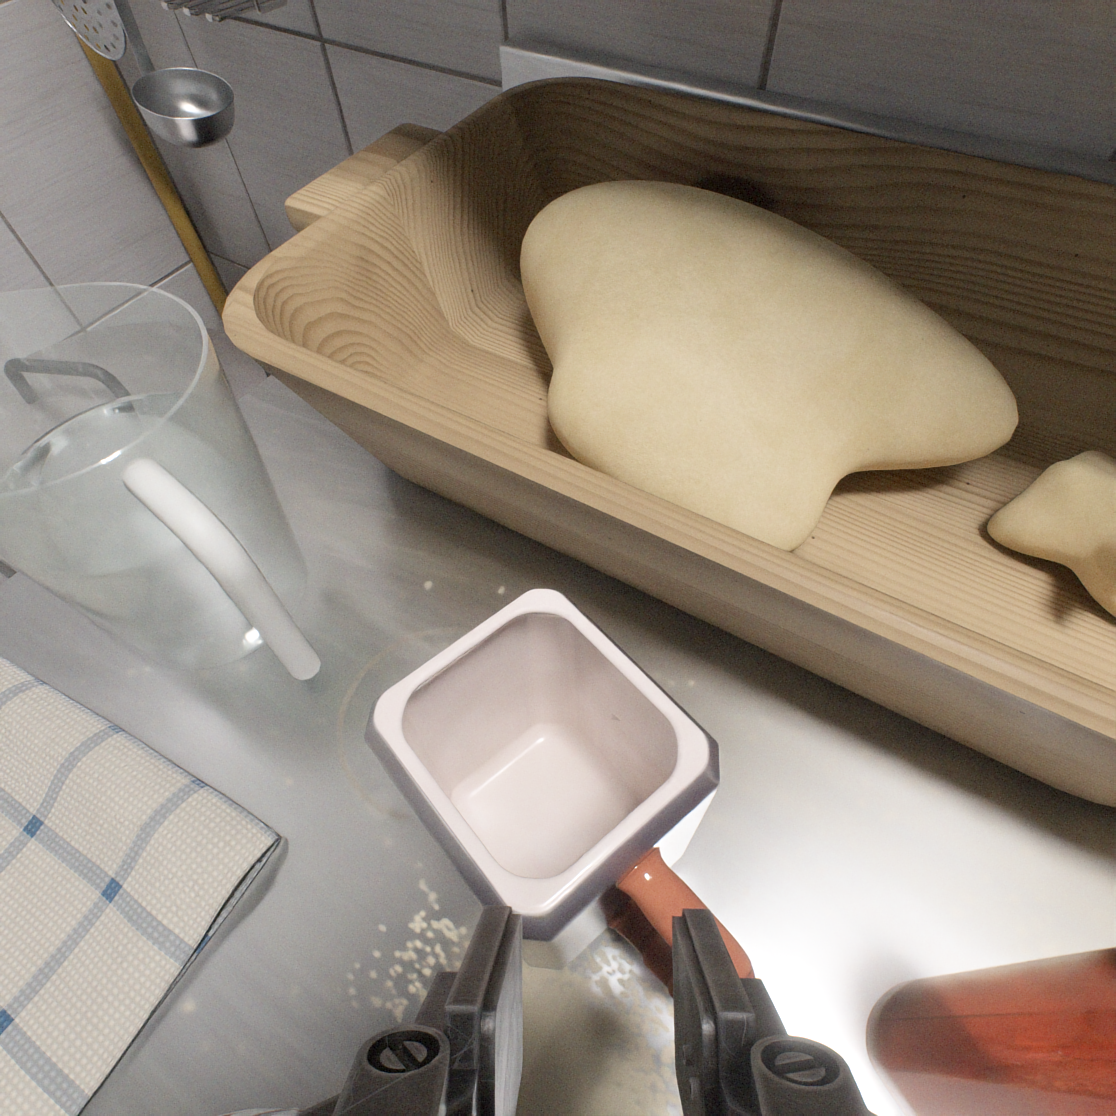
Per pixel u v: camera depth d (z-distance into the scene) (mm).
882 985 248
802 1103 80
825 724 303
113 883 269
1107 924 256
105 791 282
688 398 313
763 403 309
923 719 285
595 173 462
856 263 314
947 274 390
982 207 368
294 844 284
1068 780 258
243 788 297
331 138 678
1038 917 258
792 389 308
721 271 311
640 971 253
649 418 315
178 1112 236
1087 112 364
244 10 500
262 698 321
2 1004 251
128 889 267
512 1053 117
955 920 259
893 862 271
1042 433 371
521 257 375
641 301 322
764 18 412
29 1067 240
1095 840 273
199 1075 241
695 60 449
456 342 429
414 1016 248
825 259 309
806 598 223
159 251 913
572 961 256
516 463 259
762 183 415
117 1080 241
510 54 489
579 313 340
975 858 270
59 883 272
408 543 368
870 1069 235
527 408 397
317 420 424
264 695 322
